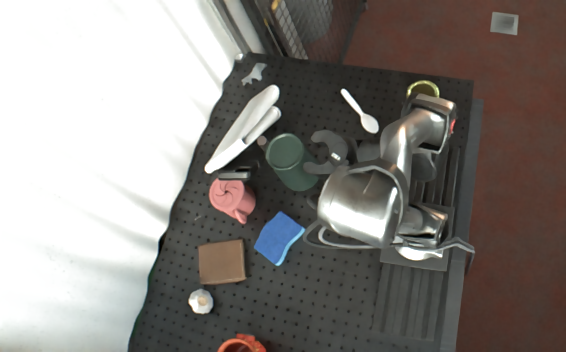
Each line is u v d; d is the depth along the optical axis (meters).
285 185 0.898
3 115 0.410
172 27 0.796
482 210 1.772
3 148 0.412
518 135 1.986
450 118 0.587
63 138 0.531
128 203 0.685
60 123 0.523
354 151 0.690
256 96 0.956
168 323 0.690
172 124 0.836
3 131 0.409
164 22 0.768
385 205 0.379
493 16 2.411
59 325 0.482
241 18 1.224
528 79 2.169
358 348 0.716
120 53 0.655
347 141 0.700
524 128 2.008
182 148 0.873
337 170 0.403
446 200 0.866
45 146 0.488
